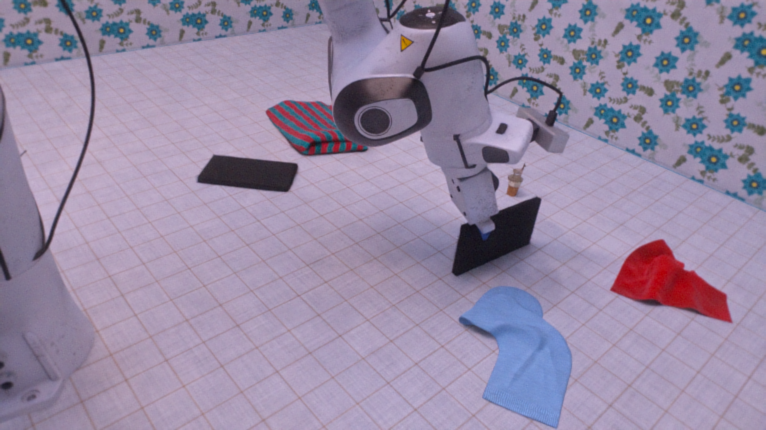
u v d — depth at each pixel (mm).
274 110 1177
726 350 717
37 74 1282
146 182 936
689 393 652
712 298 796
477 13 1381
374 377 633
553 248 874
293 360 644
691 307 766
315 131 1061
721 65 1009
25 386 570
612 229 935
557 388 638
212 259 783
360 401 604
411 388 624
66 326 594
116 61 1392
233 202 907
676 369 682
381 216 909
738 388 665
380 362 652
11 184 487
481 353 677
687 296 781
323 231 861
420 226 894
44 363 564
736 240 938
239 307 708
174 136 1083
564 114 1287
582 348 698
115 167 968
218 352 644
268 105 1244
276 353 650
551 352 685
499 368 657
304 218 886
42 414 559
